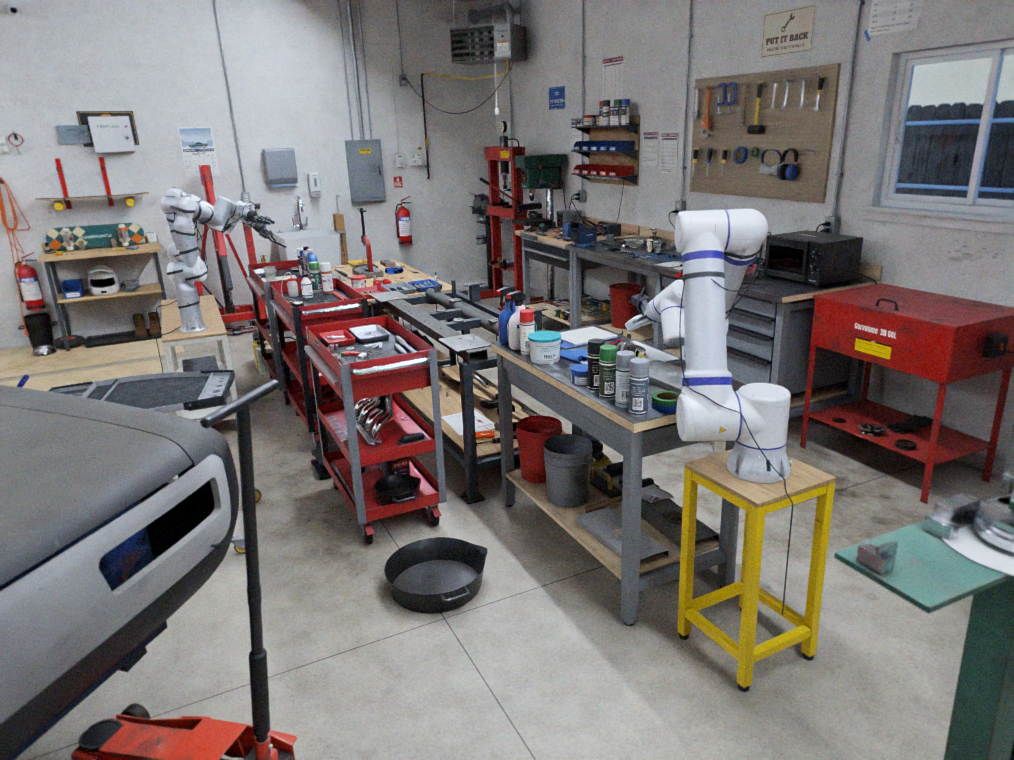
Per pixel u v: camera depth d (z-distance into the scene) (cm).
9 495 163.3
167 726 232.4
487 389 475.8
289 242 712.1
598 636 276.2
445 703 247.3
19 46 633.0
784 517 352.8
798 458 412.4
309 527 359.8
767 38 470.4
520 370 328.5
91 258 697.7
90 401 216.2
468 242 859.2
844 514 353.8
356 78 749.7
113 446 187.2
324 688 256.2
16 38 630.7
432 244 840.5
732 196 520.7
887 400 436.5
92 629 163.6
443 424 422.4
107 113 671.7
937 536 159.8
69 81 653.8
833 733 230.8
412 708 245.8
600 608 291.9
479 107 820.1
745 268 253.8
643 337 580.6
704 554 293.3
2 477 170.0
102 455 182.6
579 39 657.9
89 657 166.5
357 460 325.3
